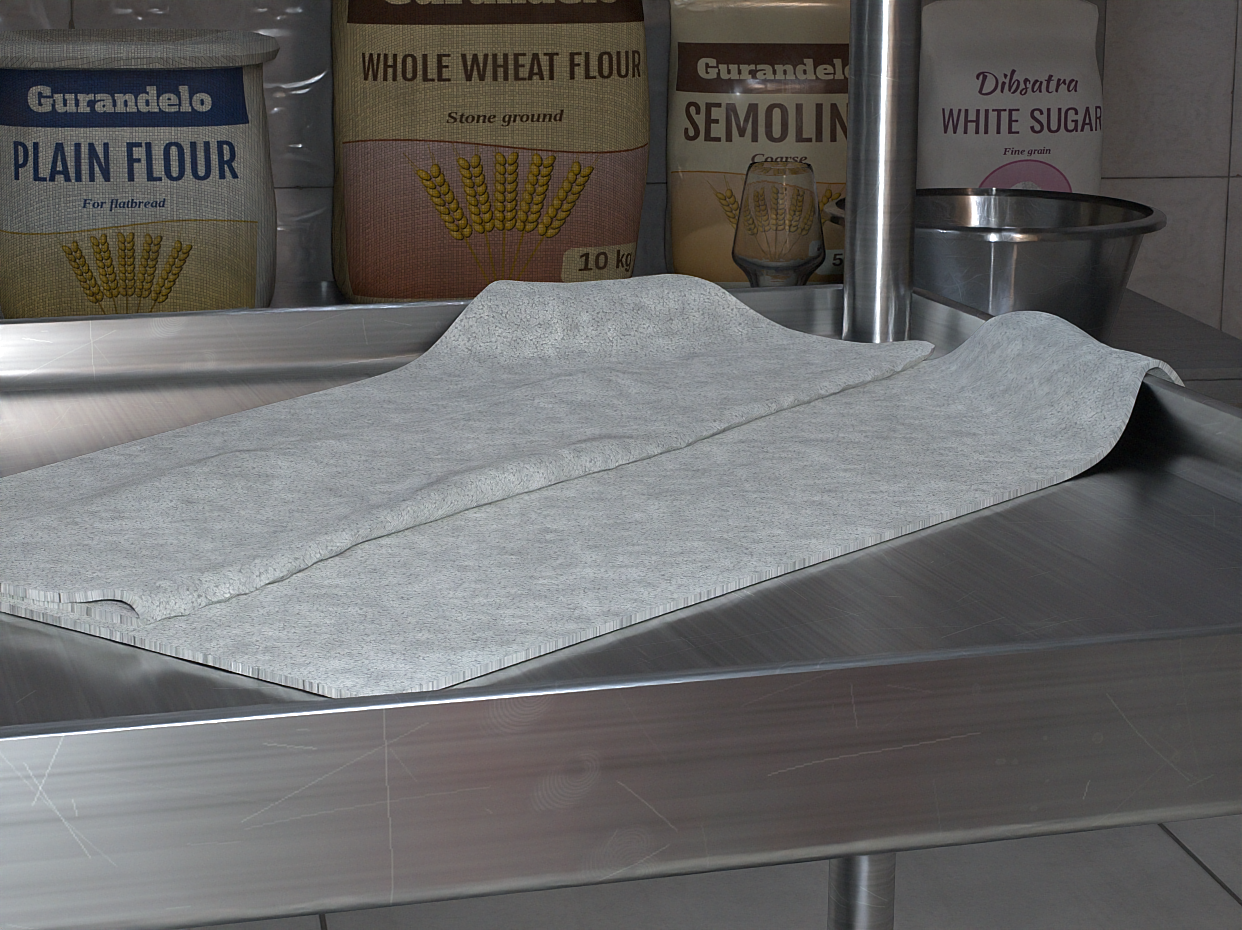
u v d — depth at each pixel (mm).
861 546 708
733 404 850
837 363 925
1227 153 3303
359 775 506
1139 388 827
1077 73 3025
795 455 806
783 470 787
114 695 581
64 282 2600
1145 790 558
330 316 938
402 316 946
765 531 716
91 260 2595
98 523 699
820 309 993
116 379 918
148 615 622
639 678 521
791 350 951
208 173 2598
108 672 597
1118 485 782
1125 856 1911
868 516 733
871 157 968
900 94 963
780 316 988
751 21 2945
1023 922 1792
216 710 499
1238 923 1792
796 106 2921
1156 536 724
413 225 2763
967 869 1885
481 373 928
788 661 533
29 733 487
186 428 837
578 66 2767
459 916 1795
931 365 937
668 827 528
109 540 683
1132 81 3264
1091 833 1956
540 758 517
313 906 510
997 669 542
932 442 826
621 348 953
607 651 616
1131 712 554
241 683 590
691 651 617
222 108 2594
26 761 487
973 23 3015
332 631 621
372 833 509
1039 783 550
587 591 657
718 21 2943
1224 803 565
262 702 577
